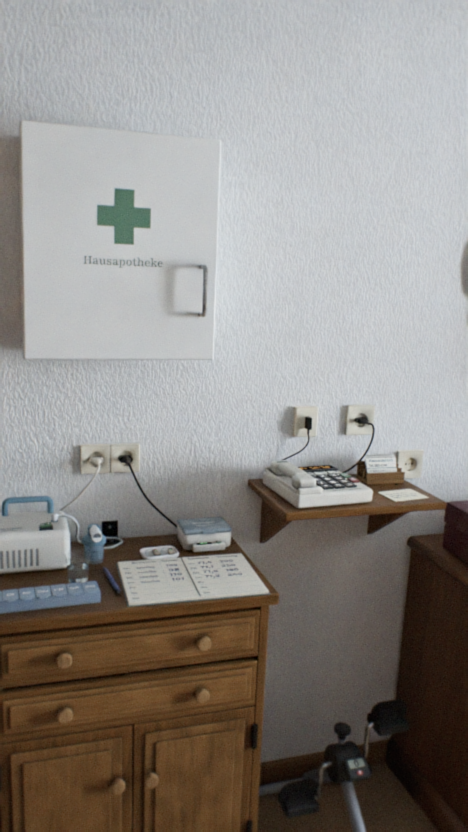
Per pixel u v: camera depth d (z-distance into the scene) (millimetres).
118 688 1410
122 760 1451
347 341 1815
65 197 1361
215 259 1476
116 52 1505
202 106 1583
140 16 1505
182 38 1540
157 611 1374
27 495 1646
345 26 1644
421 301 1856
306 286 1749
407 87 1721
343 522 1925
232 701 1503
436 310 1876
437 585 1869
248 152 1636
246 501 1822
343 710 2060
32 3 1437
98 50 1494
